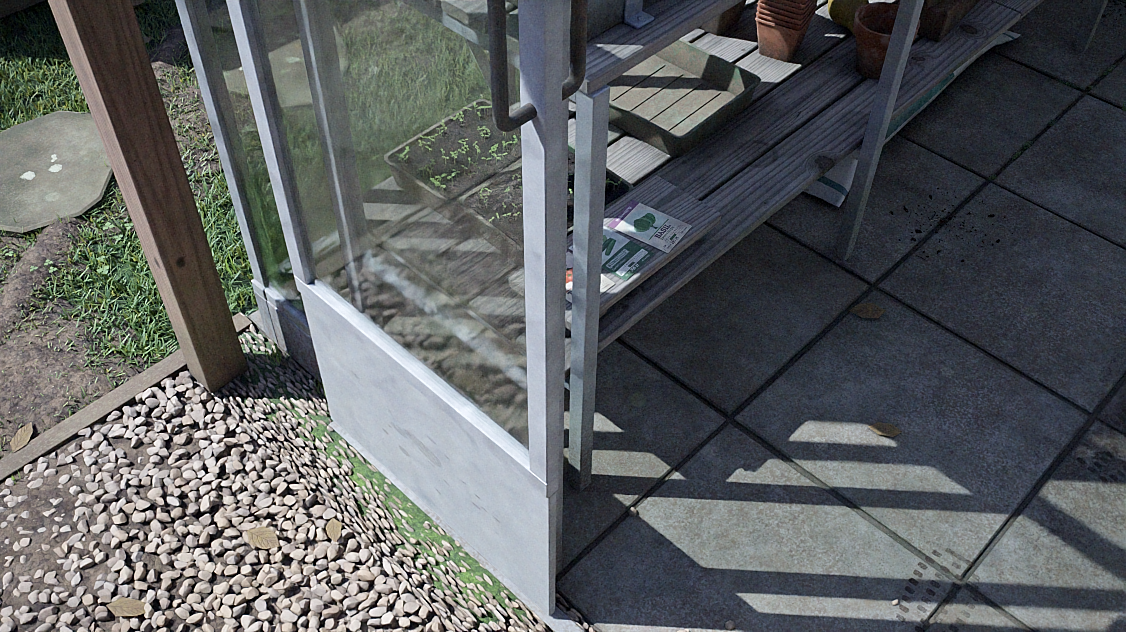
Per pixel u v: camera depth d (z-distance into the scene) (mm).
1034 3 2268
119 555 1665
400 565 1680
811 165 1892
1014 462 1804
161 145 1534
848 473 1785
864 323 2017
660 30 1238
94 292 2048
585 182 1281
